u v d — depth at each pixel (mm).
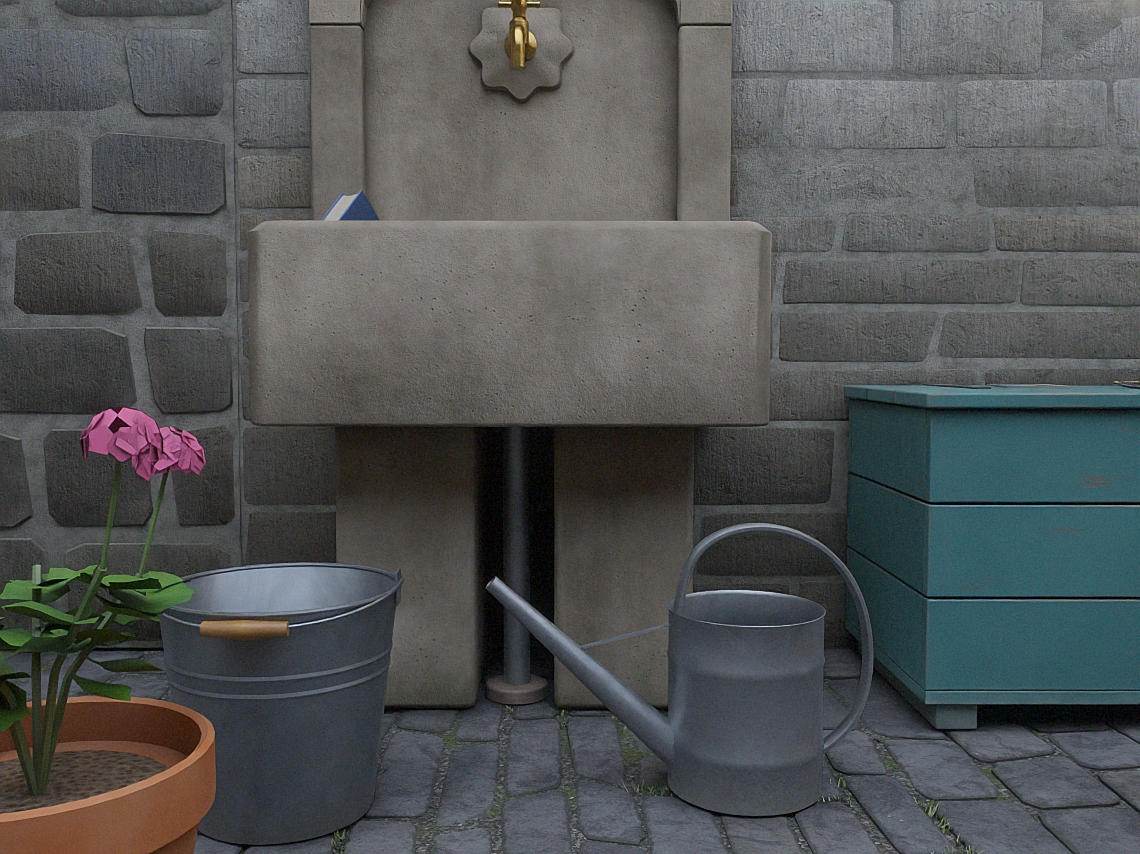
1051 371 1931
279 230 1424
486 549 1839
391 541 1590
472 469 1589
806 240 1916
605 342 1433
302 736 1150
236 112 1904
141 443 737
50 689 798
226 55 1896
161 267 1914
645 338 1433
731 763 1232
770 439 1936
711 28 1796
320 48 1798
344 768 1189
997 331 1926
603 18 1829
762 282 1434
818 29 1894
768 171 1911
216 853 1146
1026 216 1914
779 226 1914
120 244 1914
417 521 1588
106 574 1945
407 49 1832
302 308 1430
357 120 1805
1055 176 1910
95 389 1927
